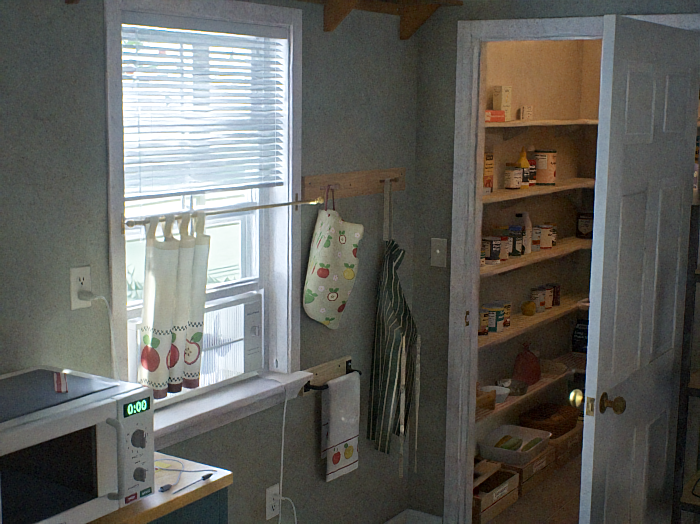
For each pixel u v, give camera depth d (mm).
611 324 3080
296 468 3773
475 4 4048
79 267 2814
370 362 4133
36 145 2661
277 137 3565
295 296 3644
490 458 4955
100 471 2345
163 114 3066
